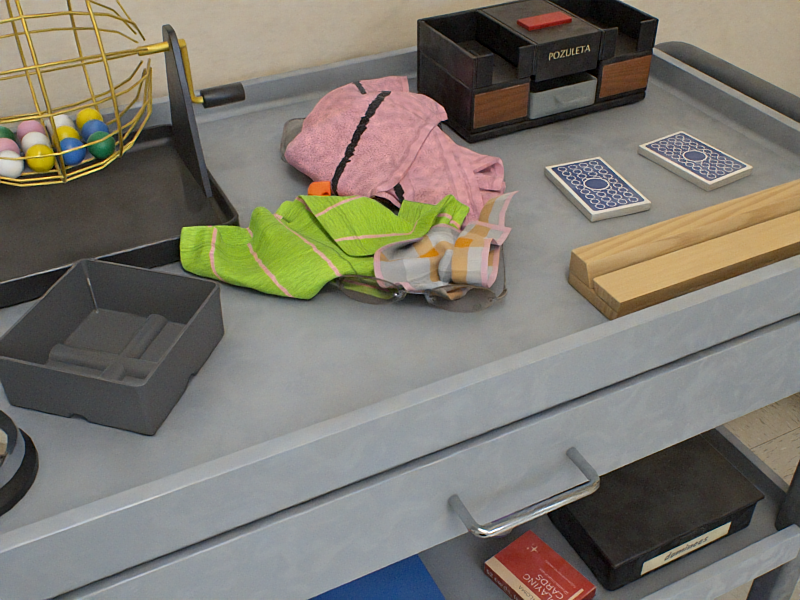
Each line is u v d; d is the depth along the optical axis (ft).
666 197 2.548
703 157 2.678
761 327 2.200
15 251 2.331
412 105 2.659
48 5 2.760
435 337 2.065
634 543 2.906
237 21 3.057
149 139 2.781
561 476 2.137
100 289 2.112
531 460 2.042
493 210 2.300
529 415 1.962
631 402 2.098
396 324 2.104
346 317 2.127
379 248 2.175
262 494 1.706
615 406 2.076
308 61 3.257
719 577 2.920
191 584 1.746
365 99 2.612
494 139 2.842
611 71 2.898
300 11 3.139
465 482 1.973
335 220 2.286
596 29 2.803
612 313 2.084
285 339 2.065
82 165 2.696
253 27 3.094
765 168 2.674
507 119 2.812
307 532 1.819
